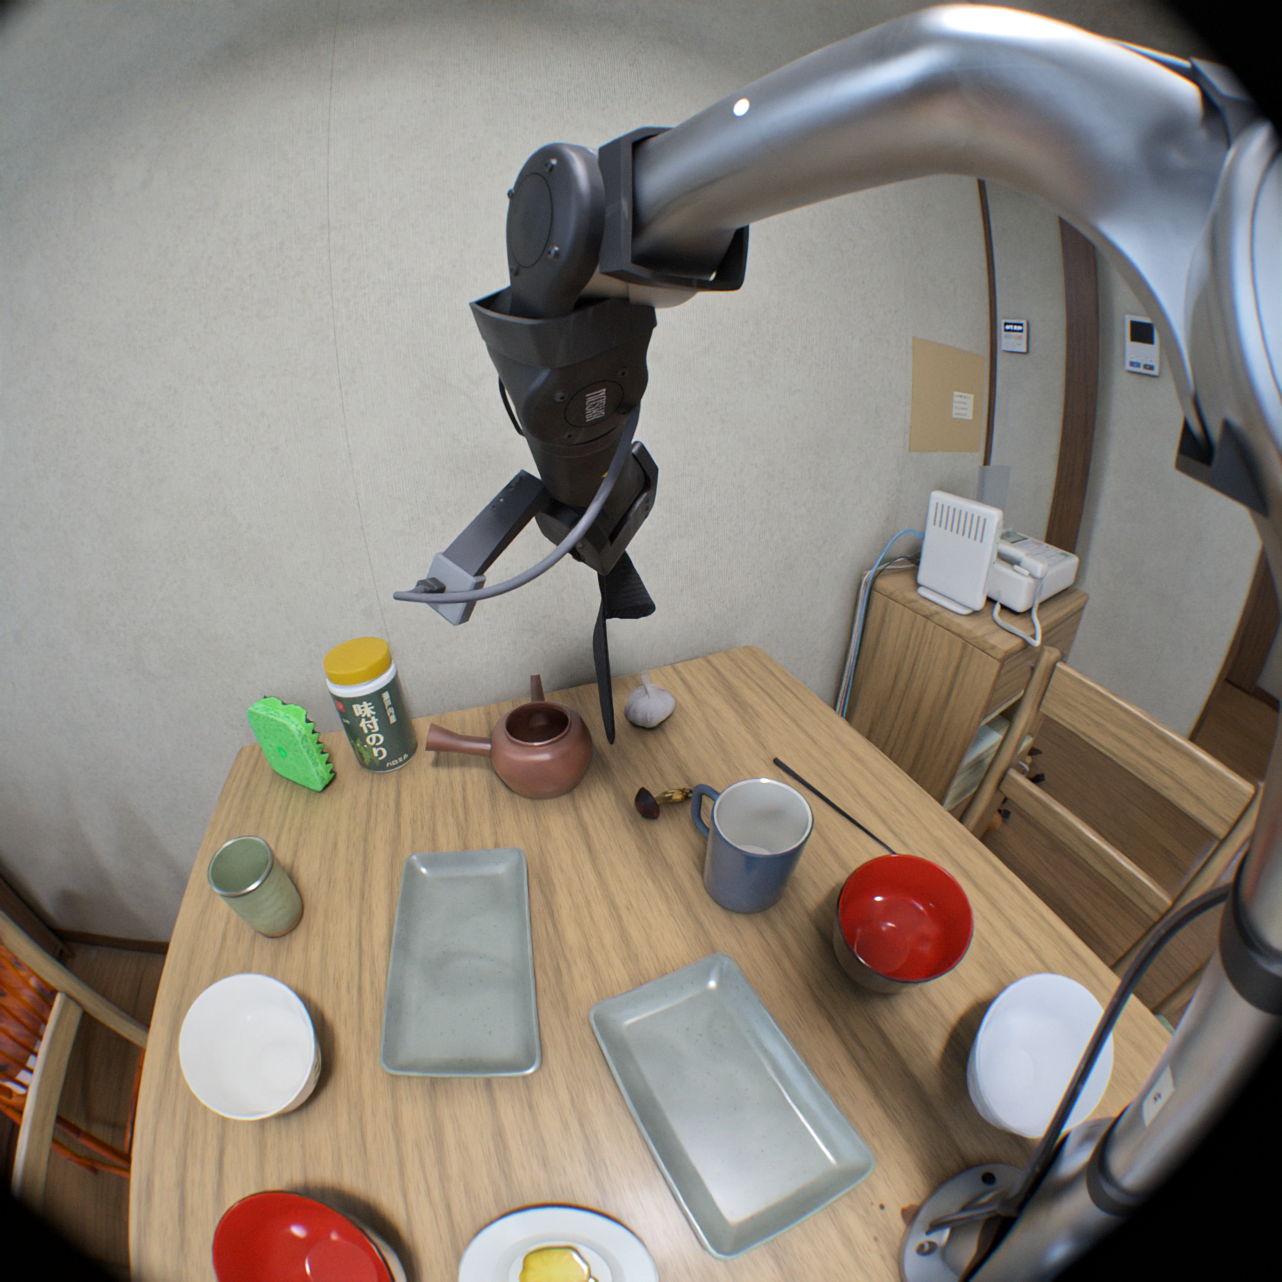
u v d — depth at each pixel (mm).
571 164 123
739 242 155
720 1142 163
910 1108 147
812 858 374
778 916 327
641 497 373
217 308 407
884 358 683
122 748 544
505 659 686
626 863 400
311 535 546
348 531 559
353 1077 205
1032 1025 149
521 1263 90
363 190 409
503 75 384
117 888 622
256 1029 211
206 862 368
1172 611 822
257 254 399
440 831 443
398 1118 182
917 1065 175
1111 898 588
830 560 799
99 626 477
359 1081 203
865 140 65
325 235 418
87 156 233
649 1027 251
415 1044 236
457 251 473
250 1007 219
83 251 296
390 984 269
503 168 443
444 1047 236
